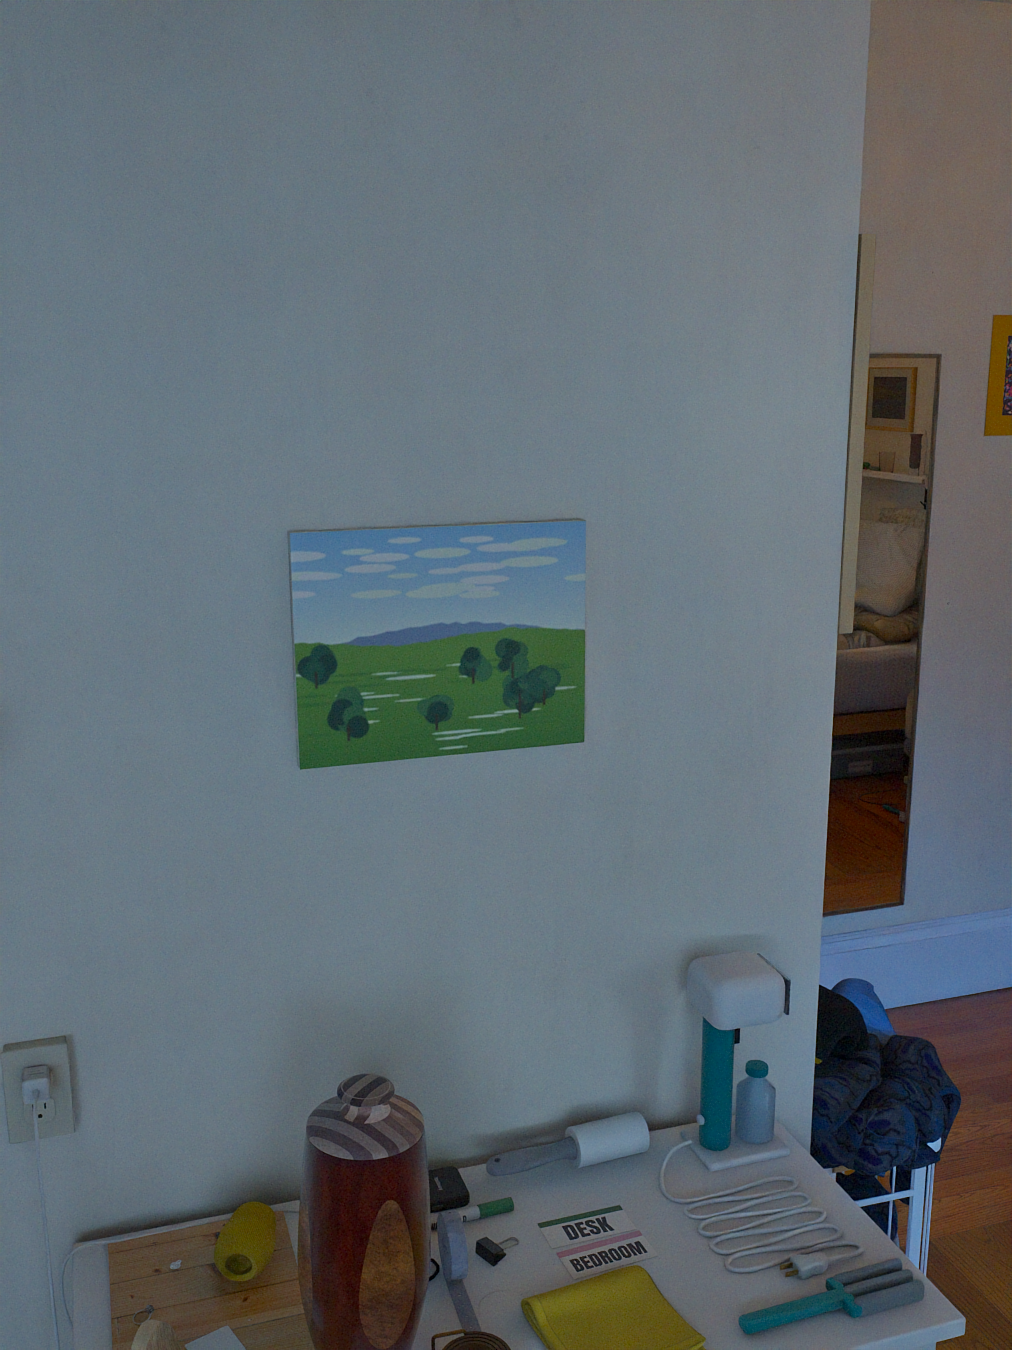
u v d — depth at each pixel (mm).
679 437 1622
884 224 3295
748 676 1725
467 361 1520
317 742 1541
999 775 3779
